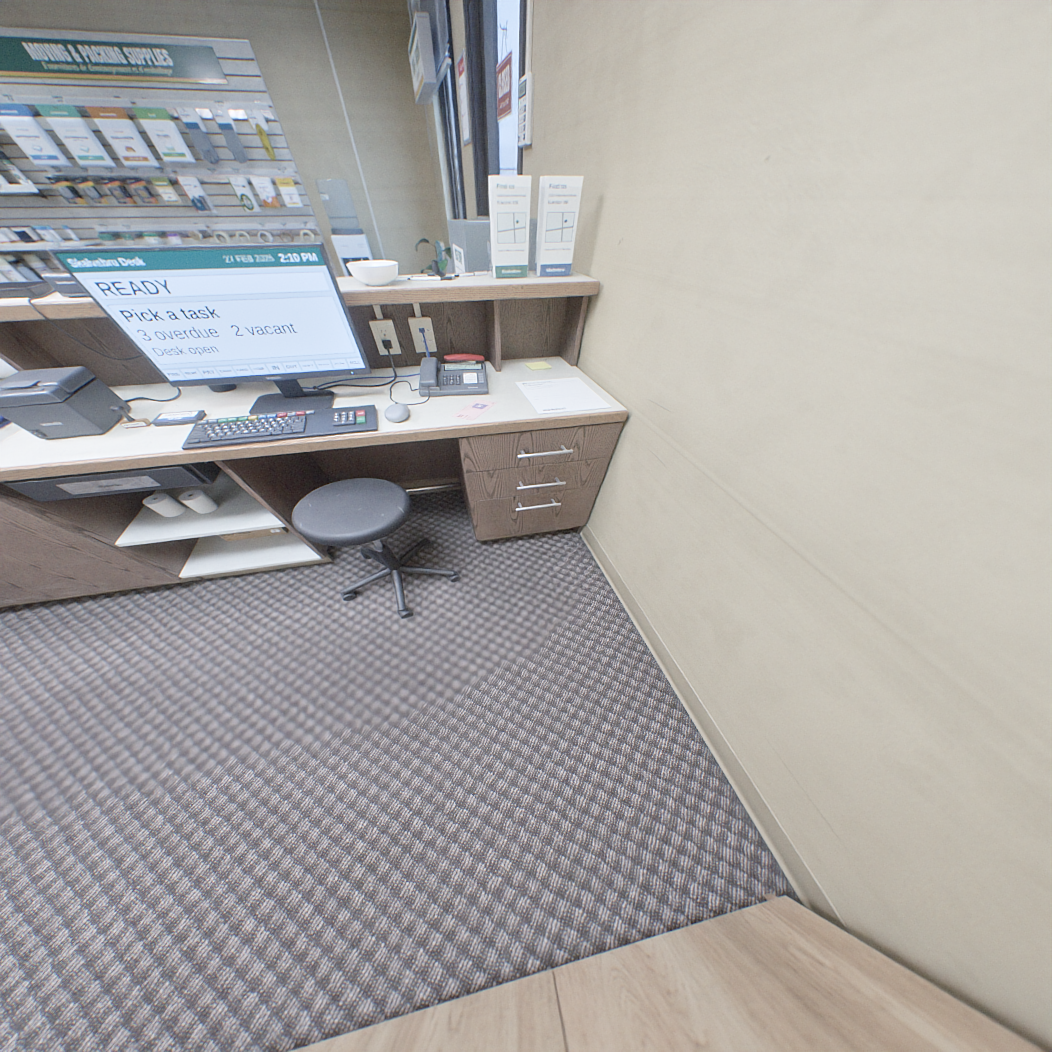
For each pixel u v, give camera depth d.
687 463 0.783
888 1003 0.449
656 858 0.796
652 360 0.815
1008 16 0.282
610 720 1.007
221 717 1.016
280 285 0.730
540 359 1.247
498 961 0.689
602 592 1.334
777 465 0.572
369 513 0.911
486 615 1.262
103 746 0.963
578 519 1.417
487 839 0.820
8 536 0.919
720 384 0.644
